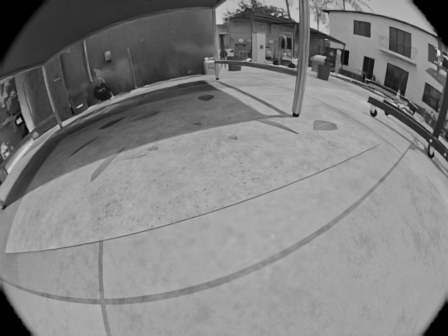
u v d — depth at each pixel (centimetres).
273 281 20.0
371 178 34.9
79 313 11.3
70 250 20.8
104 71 132.6
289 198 32.1
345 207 28.9
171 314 16.1
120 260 21.9
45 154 60.7
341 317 12.9
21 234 17.2
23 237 16.9
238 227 27.8
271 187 34.2
